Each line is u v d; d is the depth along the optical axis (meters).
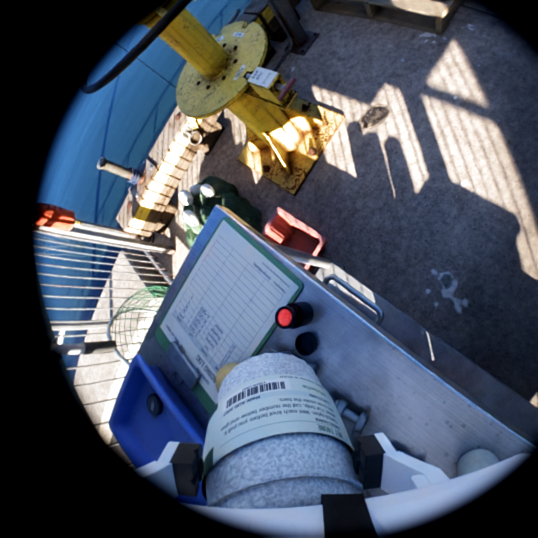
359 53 1.482
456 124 1.215
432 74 1.296
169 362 0.510
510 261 1.049
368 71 1.440
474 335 1.059
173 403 0.437
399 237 1.239
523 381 0.956
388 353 0.361
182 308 0.509
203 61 0.886
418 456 0.323
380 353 0.365
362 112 1.413
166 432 0.485
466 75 1.227
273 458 0.097
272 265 0.445
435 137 1.245
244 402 0.125
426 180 1.232
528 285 1.008
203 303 0.490
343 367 0.380
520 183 1.074
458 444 0.307
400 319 0.966
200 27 0.801
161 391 0.446
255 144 1.546
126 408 0.513
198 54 0.853
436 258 1.165
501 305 1.037
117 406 0.493
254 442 0.105
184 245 1.762
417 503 0.063
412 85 1.328
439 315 1.124
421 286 1.170
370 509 0.062
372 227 1.295
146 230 1.714
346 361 0.380
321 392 0.145
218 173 1.744
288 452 0.100
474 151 1.167
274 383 0.136
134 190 1.589
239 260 0.473
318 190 1.439
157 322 0.539
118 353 0.739
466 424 0.309
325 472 0.093
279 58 1.717
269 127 1.286
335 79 1.514
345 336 0.387
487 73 1.188
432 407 0.328
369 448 0.104
